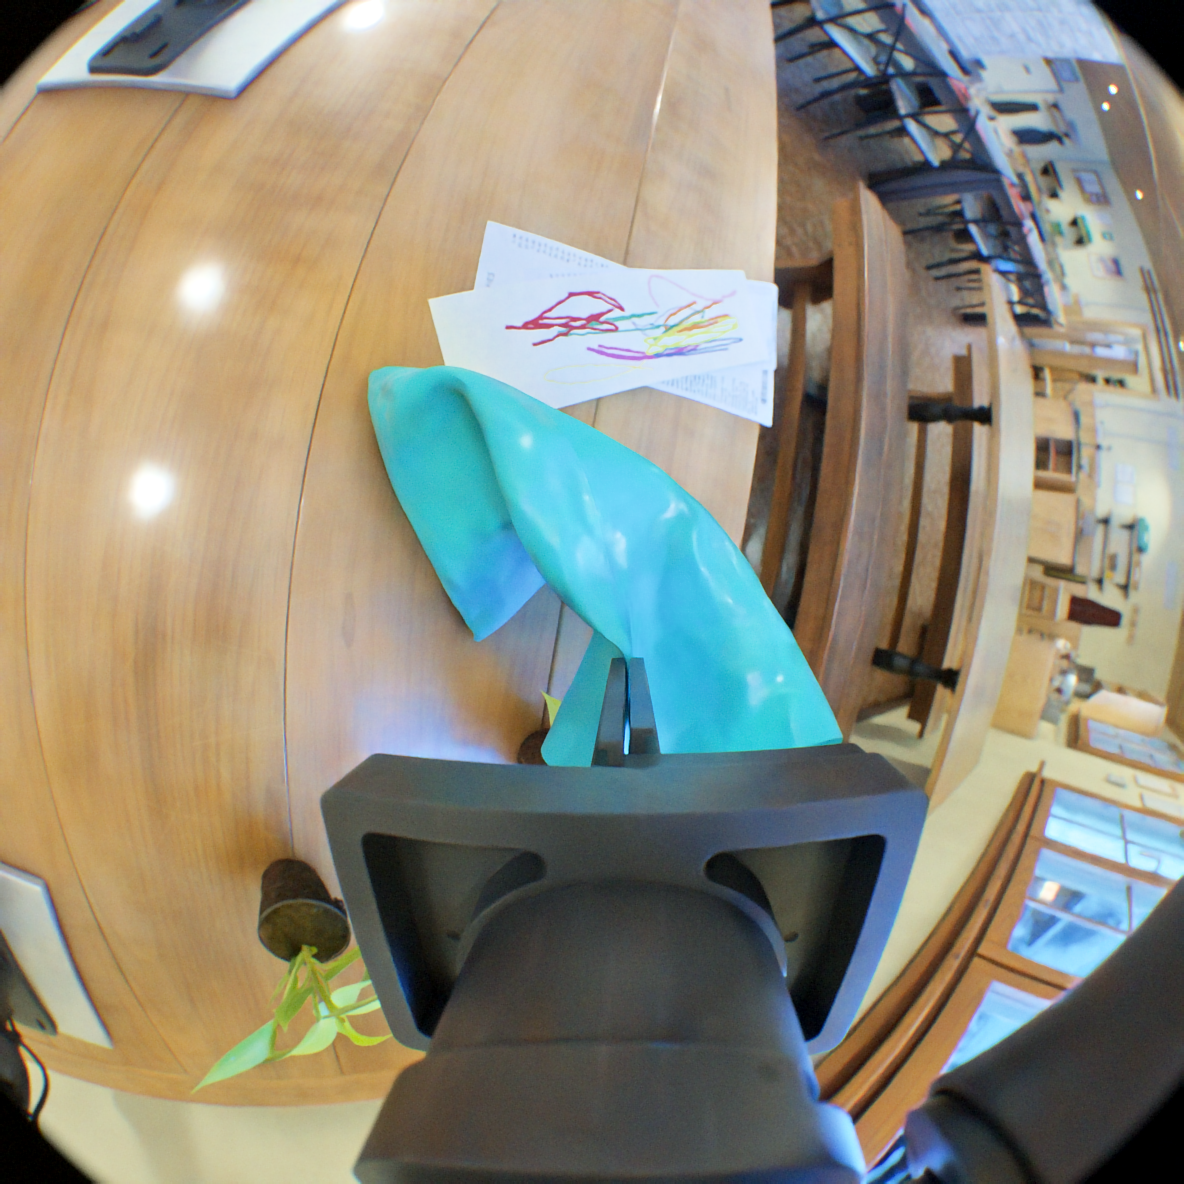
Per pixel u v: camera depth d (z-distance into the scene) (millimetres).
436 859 88
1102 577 3642
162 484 173
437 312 233
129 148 100
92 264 117
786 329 1519
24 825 125
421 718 270
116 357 143
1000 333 933
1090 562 3779
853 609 1130
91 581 156
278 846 228
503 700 297
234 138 138
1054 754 1758
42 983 97
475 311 243
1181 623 2663
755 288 358
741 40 303
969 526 1707
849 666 1178
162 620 182
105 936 152
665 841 71
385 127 184
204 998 193
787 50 1353
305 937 193
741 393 365
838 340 1087
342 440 222
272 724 222
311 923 196
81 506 148
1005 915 633
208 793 203
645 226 291
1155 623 2988
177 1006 179
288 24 109
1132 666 3213
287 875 213
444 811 73
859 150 1749
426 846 88
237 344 180
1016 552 1218
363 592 241
